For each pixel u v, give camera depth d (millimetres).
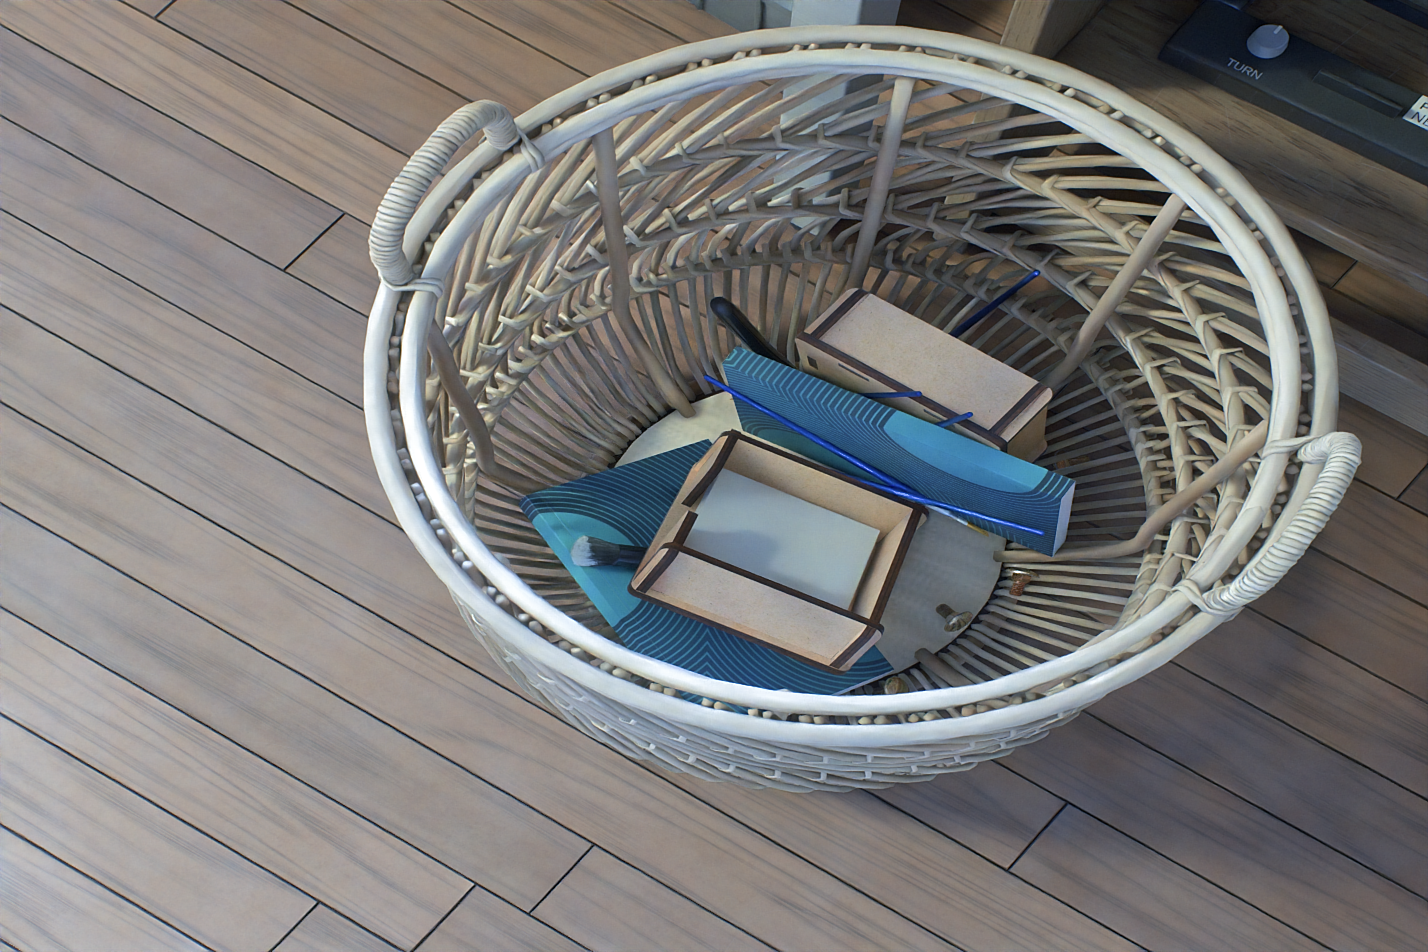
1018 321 1398
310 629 1334
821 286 1332
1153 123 977
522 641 902
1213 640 1340
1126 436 1288
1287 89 1096
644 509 1300
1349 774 1317
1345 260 1413
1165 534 1359
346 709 1320
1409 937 1291
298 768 1310
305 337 1388
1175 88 1118
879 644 1323
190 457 1364
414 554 1348
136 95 1434
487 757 1313
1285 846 1305
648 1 1459
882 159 1097
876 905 1291
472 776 1310
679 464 1327
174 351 1384
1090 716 1326
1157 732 1323
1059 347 1288
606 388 1381
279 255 1404
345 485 1360
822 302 1400
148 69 1440
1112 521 1361
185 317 1391
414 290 964
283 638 1332
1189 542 1357
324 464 1364
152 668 1326
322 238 1407
